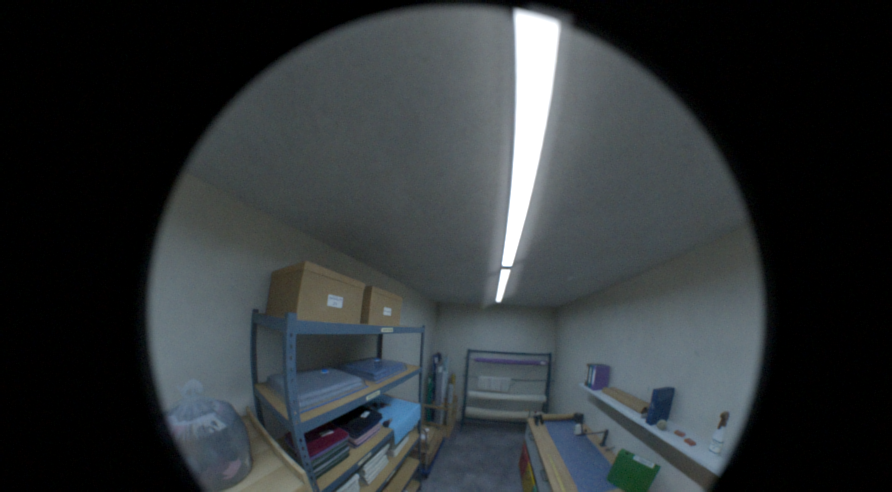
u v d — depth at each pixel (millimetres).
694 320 428
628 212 428
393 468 918
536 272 1337
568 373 2239
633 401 750
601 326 1519
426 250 1096
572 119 199
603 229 593
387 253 1148
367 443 768
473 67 130
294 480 245
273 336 617
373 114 227
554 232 728
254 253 475
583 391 1713
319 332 508
